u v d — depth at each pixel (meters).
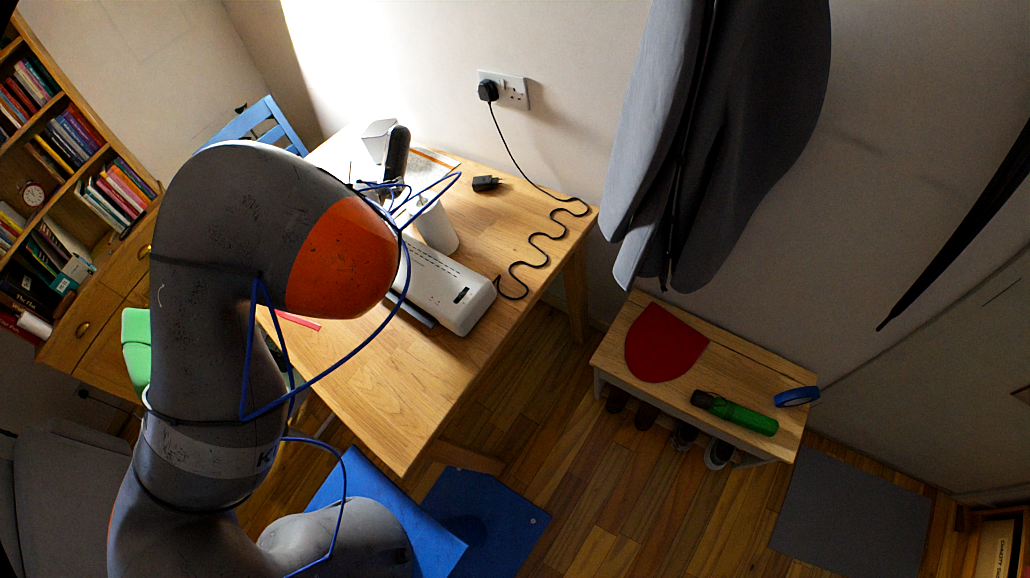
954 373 0.635
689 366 0.952
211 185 0.177
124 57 0.694
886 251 0.554
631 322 1.034
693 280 0.677
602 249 1.062
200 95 1.120
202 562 0.179
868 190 0.497
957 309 0.515
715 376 0.940
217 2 0.956
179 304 0.172
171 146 1.089
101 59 0.602
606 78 0.608
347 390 0.626
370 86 0.989
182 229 0.168
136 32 0.690
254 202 0.195
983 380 0.588
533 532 1.078
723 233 0.592
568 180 0.897
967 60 0.272
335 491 0.559
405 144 0.820
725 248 0.642
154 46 0.798
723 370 0.949
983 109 0.297
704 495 1.148
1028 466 0.645
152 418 0.159
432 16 0.656
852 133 0.447
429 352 0.676
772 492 1.136
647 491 1.165
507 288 0.757
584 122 0.720
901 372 0.745
